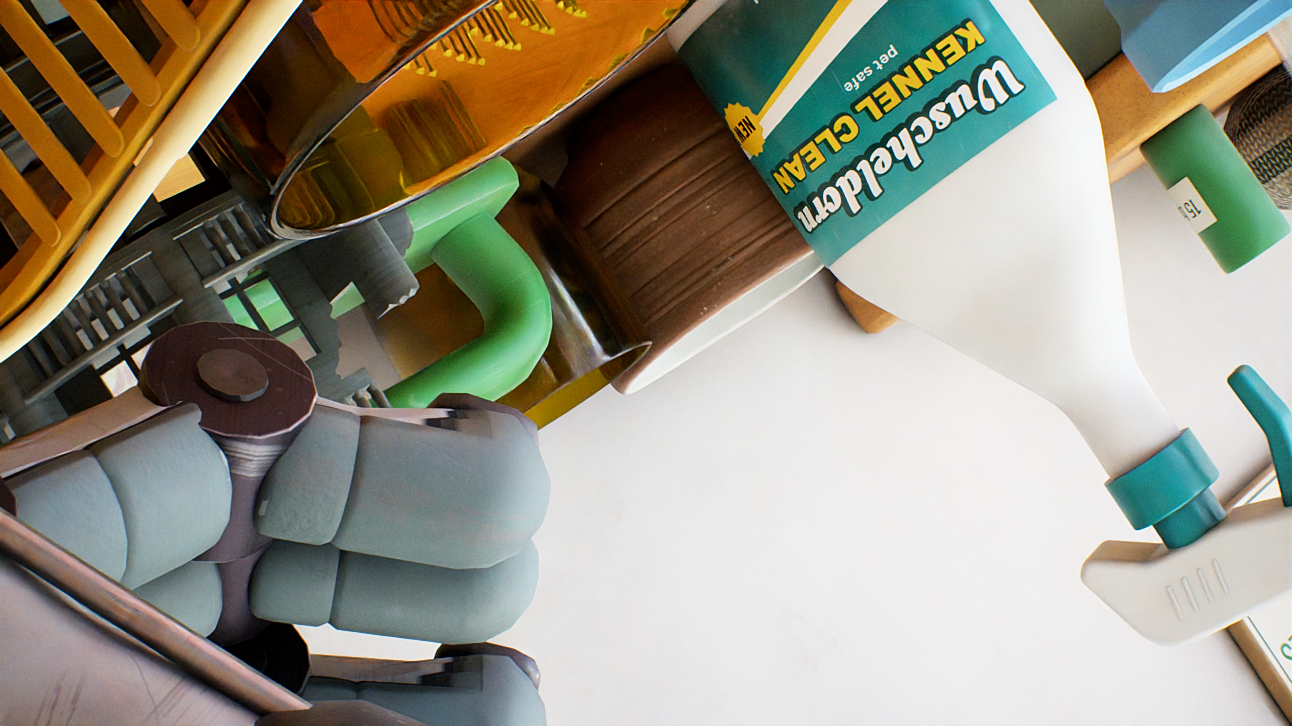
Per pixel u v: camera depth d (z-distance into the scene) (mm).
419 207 581
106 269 302
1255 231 763
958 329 663
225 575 180
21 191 243
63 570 116
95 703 112
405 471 168
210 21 210
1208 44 315
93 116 228
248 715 115
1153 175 1039
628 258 718
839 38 647
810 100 657
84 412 167
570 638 761
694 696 777
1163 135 771
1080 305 642
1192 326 1005
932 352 911
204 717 113
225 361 167
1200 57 368
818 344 880
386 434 168
